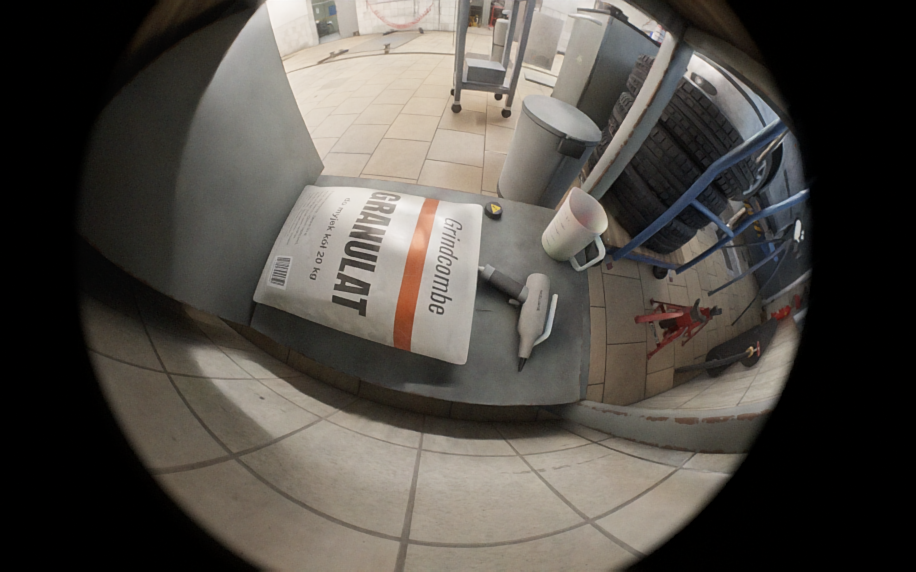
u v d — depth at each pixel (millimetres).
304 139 498
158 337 111
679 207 294
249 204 358
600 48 482
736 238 958
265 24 180
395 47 2399
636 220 518
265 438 132
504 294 443
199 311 425
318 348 367
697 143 219
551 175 597
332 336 383
